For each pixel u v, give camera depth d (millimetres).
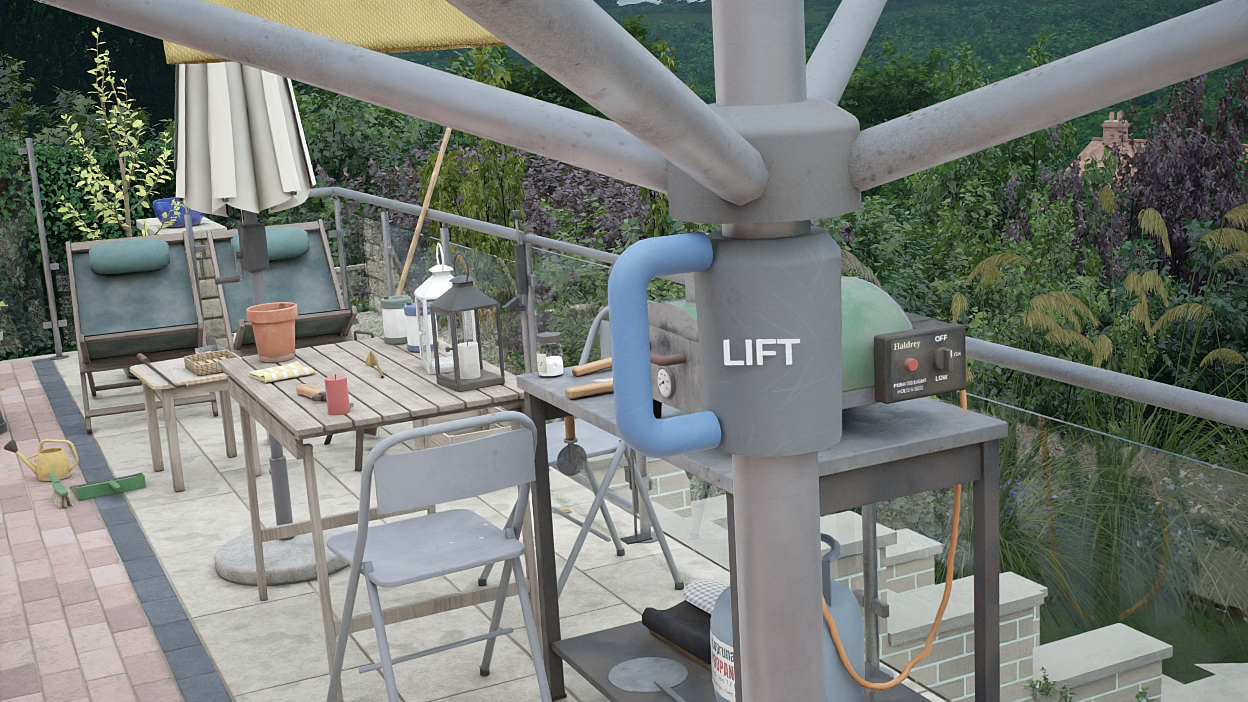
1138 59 602
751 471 691
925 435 2679
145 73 47102
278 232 7013
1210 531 8736
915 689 3452
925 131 638
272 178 4227
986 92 631
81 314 6743
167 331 6328
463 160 9666
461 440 5128
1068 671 5107
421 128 12721
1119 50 606
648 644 3429
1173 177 10697
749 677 719
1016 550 7838
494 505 5038
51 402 7031
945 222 10033
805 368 665
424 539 3329
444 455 3028
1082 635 5395
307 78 734
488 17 386
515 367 8370
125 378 7480
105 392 7181
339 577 4427
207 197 4254
